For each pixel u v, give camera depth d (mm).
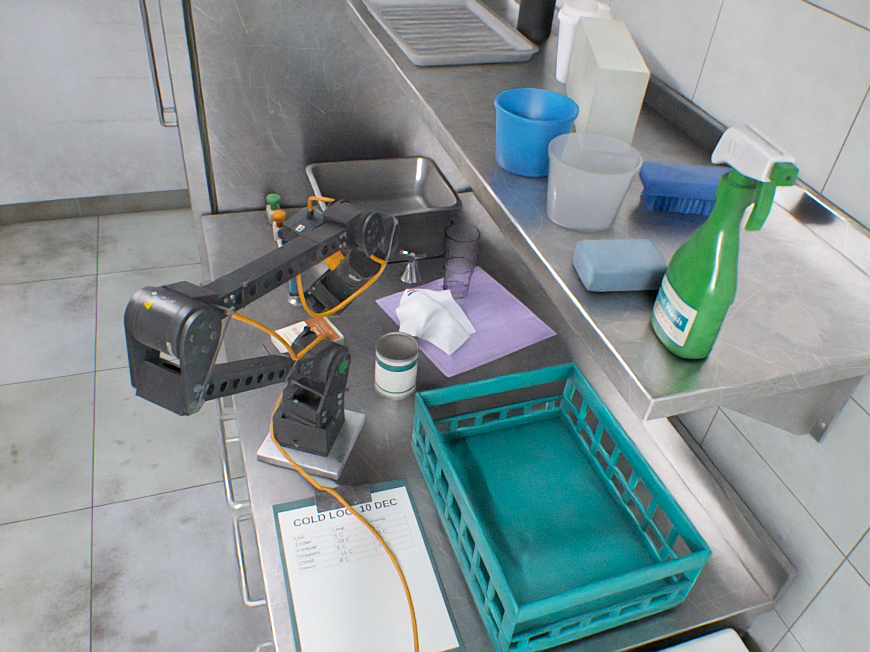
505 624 939
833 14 886
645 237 908
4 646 1785
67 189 3174
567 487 1218
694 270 683
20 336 2645
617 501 1191
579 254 817
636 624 1056
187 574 1980
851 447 960
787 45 961
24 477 2176
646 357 727
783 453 1081
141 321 783
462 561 1071
